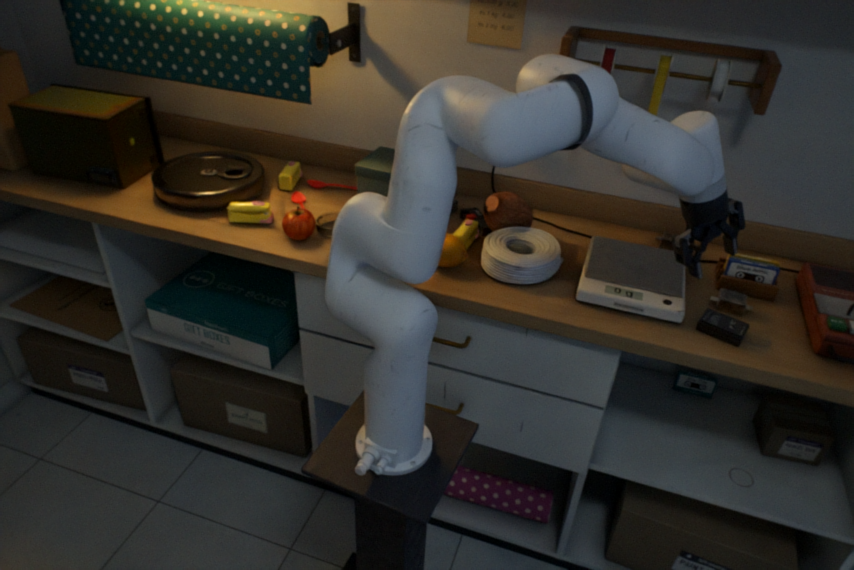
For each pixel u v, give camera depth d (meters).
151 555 1.728
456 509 1.778
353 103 1.654
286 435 1.863
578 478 1.502
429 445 1.025
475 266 1.376
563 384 1.338
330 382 1.577
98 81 1.887
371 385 0.912
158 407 1.980
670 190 0.935
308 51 1.435
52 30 1.842
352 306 0.869
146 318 1.826
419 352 0.870
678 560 1.566
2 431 2.057
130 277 1.730
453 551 1.788
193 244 1.438
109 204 1.519
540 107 0.705
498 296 1.285
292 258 1.364
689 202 1.031
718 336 1.201
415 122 0.770
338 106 1.672
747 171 1.426
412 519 0.927
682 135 0.864
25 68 1.923
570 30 1.337
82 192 1.562
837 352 1.160
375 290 0.860
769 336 1.222
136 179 1.622
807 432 1.453
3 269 1.961
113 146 1.521
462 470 1.782
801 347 1.199
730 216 1.110
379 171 1.484
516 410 1.422
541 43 1.423
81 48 1.632
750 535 1.507
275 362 1.680
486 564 1.760
